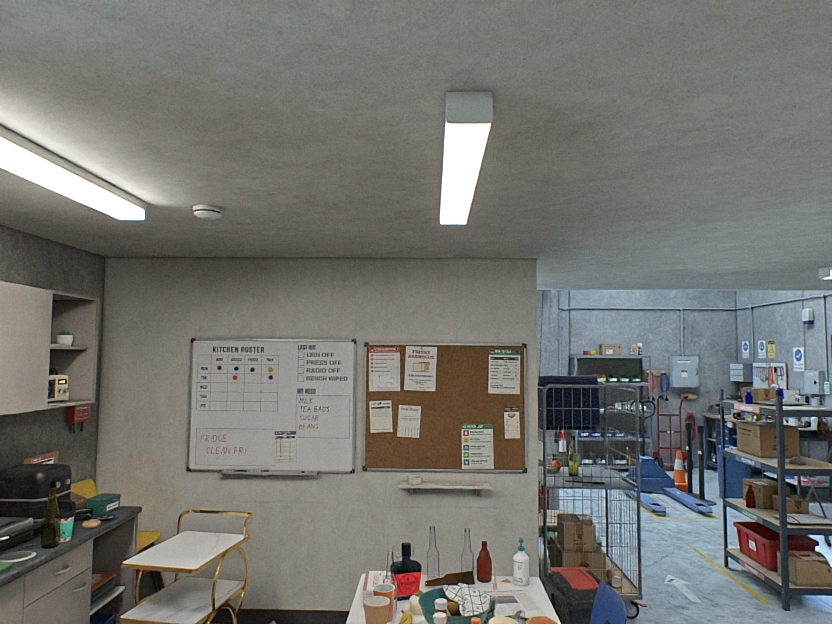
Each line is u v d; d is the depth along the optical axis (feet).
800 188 7.846
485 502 13.213
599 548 13.968
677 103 5.258
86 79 4.886
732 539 19.625
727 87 4.940
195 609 10.434
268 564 13.253
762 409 15.116
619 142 6.221
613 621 8.221
